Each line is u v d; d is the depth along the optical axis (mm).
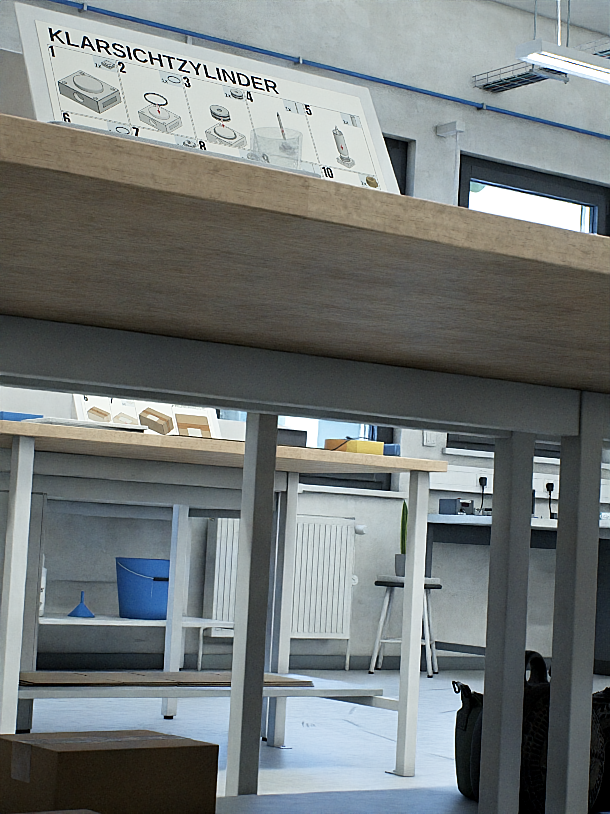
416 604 4710
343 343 1867
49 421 4094
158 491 5132
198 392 1902
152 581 7479
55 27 1797
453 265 1321
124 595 7510
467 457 9144
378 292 1481
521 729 2323
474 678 8497
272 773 4590
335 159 1941
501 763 2301
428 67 9079
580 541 2219
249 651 2826
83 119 1749
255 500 2843
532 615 9371
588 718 2217
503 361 1956
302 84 1978
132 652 7948
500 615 2323
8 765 2304
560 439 2389
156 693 4418
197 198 1117
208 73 1896
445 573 9031
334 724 5940
